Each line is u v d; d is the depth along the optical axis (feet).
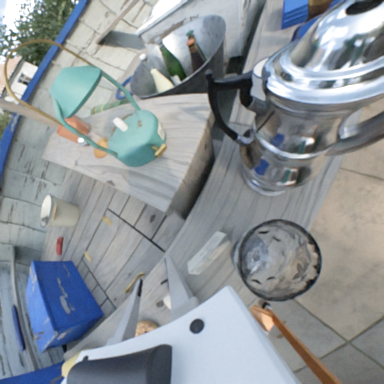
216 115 0.316
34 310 2.198
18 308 2.847
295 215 0.241
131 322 0.309
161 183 0.672
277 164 0.206
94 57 2.161
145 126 0.564
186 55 0.700
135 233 1.848
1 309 3.659
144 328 0.889
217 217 0.675
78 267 2.903
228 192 0.611
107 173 1.061
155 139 0.592
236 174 0.553
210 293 0.635
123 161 0.795
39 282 2.090
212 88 0.212
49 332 1.534
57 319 1.644
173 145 0.609
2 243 4.616
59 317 1.689
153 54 0.844
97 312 2.058
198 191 1.006
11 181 3.790
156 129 0.557
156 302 0.947
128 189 0.866
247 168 0.379
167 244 1.448
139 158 0.702
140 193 0.785
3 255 4.925
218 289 0.598
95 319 1.956
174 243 0.921
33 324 2.280
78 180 3.418
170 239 1.426
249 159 0.341
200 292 0.694
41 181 4.196
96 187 2.736
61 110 0.464
